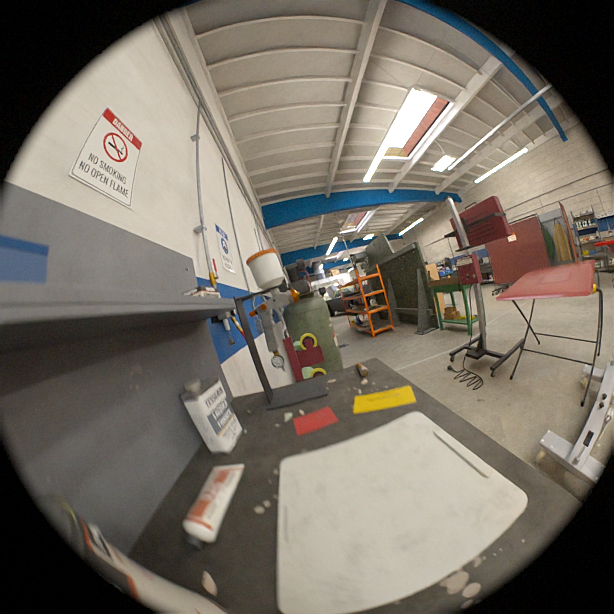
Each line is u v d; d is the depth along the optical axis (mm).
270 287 554
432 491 135
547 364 746
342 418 396
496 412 820
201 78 705
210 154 1112
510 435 564
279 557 92
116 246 260
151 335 353
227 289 1078
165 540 78
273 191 4847
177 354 438
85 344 160
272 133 2511
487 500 72
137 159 305
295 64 1051
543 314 1407
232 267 1272
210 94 1078
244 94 1478
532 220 1748
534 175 1694
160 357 365
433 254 9135
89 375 153
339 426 369
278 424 436
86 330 137
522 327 1558
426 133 2580
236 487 231
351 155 3707
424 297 3286
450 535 61
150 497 146
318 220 7731
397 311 4560
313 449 315
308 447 324
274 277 535
